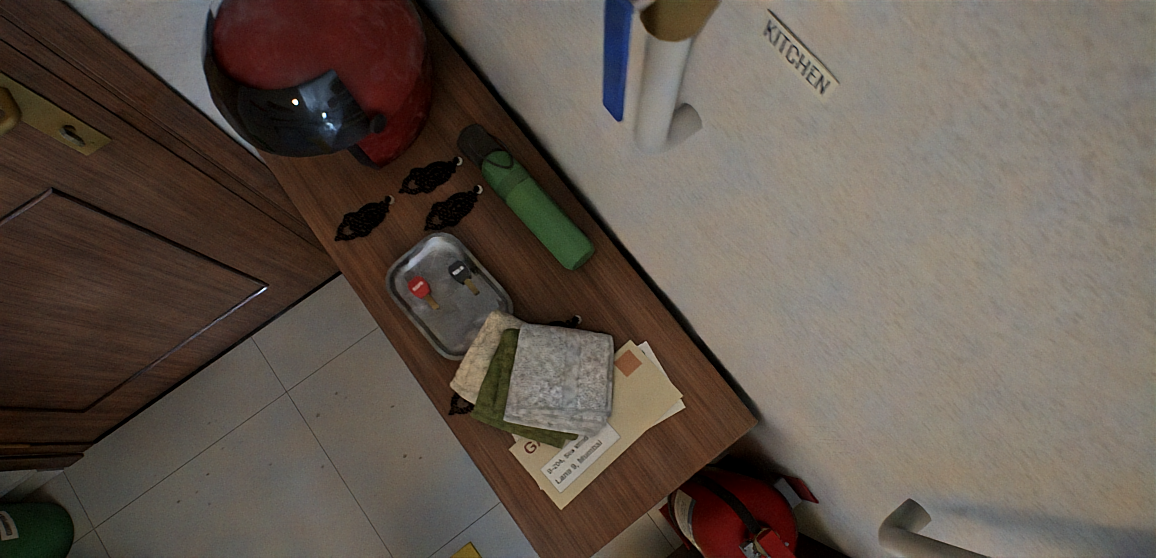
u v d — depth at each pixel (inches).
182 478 64.52
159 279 50.49
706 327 29.64
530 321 31.65
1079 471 12.37
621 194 27.49
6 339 45.08
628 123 21.21
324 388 66.39
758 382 28.06
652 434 30.28
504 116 34.28
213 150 41.76
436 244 32.48
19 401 51.94
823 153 12.84
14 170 34.70
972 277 11.39
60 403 55.93
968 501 17.51
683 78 15.88
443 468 64.33
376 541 62.82
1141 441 10.43
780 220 16.33
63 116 33.76
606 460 29.92
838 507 30.14
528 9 22.43
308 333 67.78
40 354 48.78
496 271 32.27
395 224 32.95
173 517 63.66
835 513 31.40
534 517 29.50
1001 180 9.44
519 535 62.73
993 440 14.35
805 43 11.18
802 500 36.09
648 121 14.45
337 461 64.66
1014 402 12.74
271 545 62.90
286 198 51.05
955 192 10.40
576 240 30.62
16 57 29.97
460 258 32.39
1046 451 12.88
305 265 63.35
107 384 58.23
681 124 16.34
